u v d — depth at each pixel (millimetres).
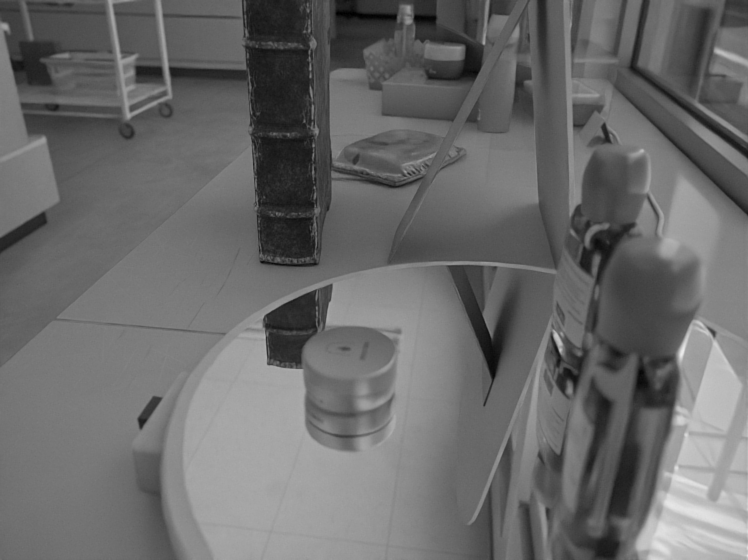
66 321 444
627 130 951
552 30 407
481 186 714
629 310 183
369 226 605
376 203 660
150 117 3453
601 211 279
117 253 1938
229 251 550
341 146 835
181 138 3093
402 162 716
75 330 434
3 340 1506
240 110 3638
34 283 1758
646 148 865
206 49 4339
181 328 439
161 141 3040
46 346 416
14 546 278
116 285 492
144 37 4356
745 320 463
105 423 351
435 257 547
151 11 4273
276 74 453
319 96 504
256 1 433
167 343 422
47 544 280
